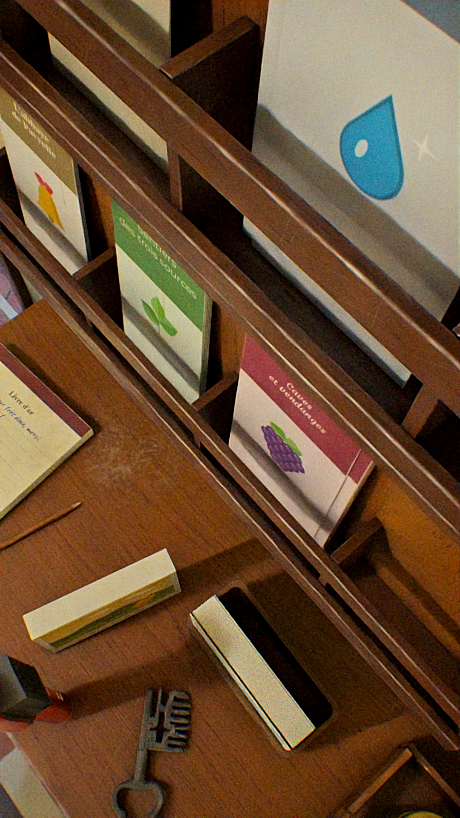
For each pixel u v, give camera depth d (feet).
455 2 0.673
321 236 0.831
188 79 0.945
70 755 2.561
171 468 2.968
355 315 0.869
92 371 3.137
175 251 1.201
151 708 2.598
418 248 0.899
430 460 0.988
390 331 0.830
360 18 0.767
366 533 1.703
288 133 0.965
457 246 0.846
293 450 1.702
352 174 0.914
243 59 0.989
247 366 1.633
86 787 2.523
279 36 0.882
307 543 1.694
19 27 1.308
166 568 2.466
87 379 3.122
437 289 0.914
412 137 0.805
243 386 1.714
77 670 2.670
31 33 1.333
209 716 2.610
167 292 1.769
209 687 2.647
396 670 1.821
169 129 0.950
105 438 3.018
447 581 1.620
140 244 1.729
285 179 1.027
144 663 2.679
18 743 2.577
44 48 1.372
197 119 0.896
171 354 1.994
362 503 1.737
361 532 1.704
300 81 0.891
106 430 3.032
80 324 2.200
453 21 0.686
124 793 2.516
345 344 1.131
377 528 1.708
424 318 0.789
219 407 1.910
